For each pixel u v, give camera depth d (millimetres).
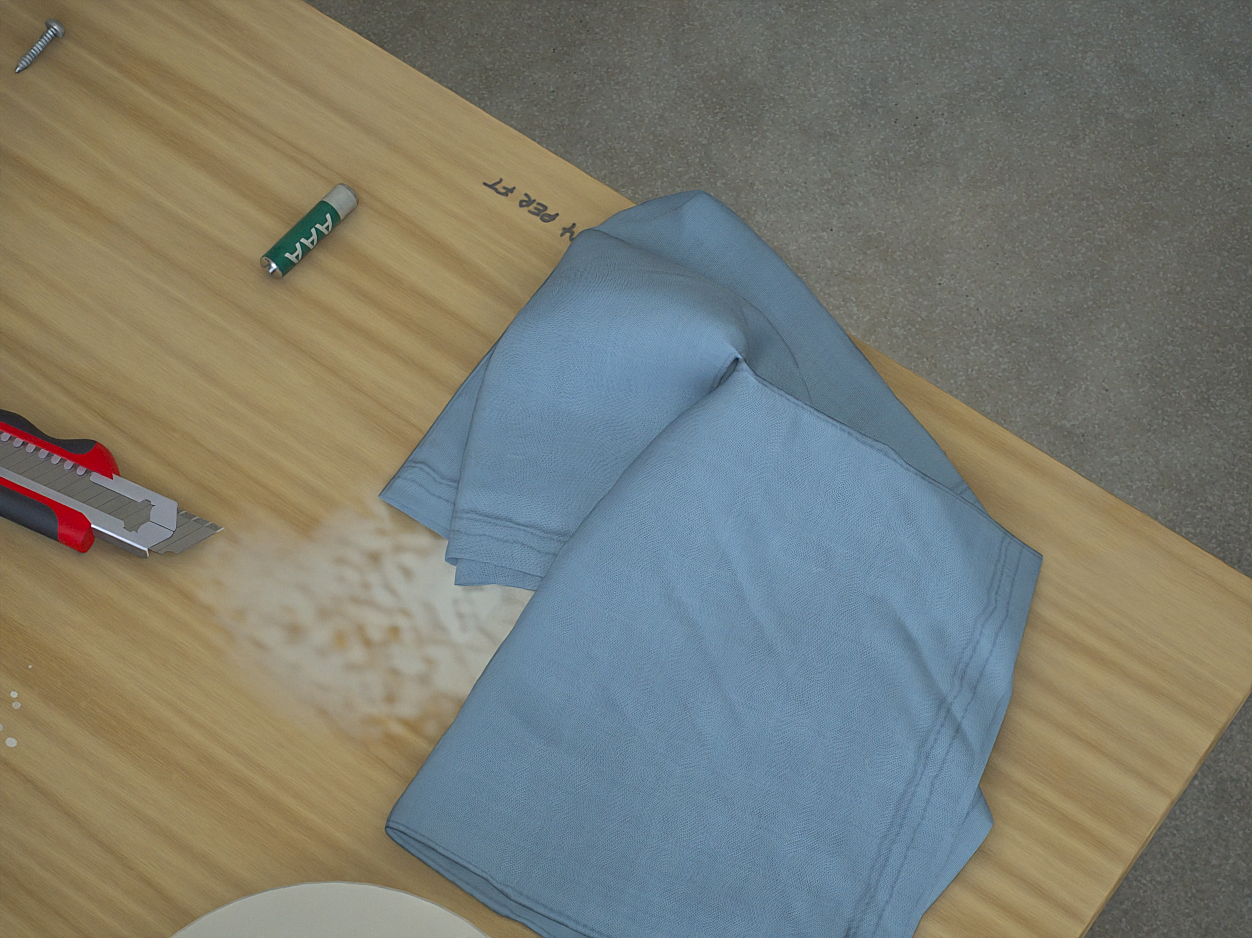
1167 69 2085
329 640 977
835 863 936
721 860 936
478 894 931
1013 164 2040
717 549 970
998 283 1990
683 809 943
